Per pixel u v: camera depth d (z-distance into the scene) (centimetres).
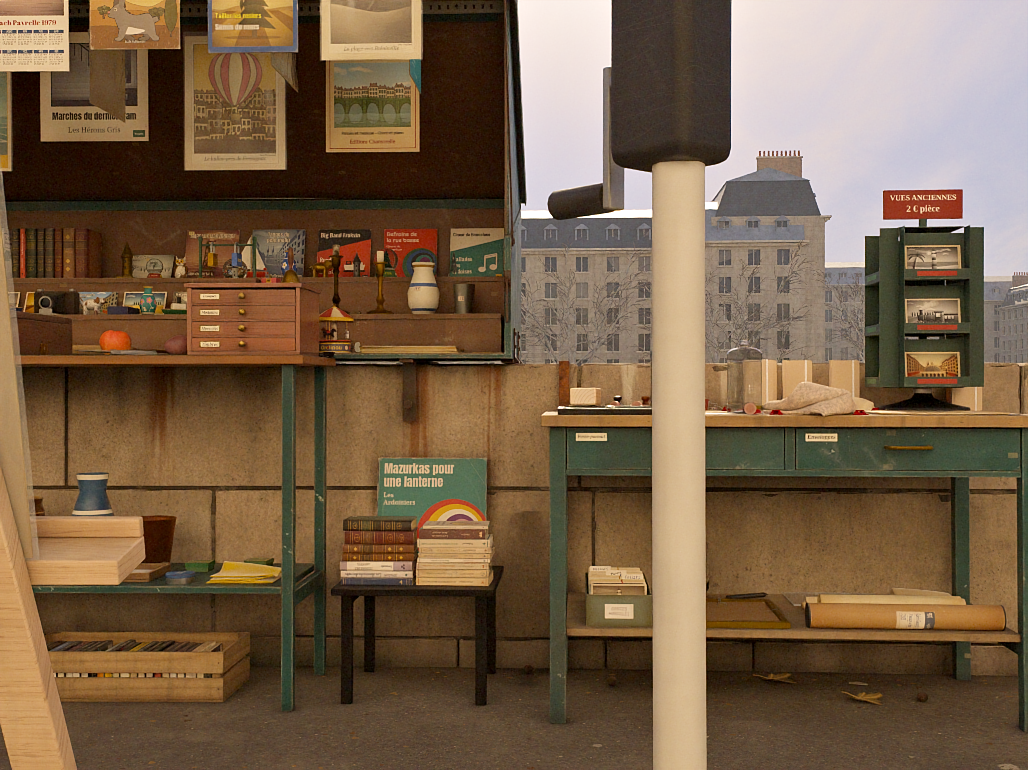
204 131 357.0
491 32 362.7
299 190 417.2
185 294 403.6
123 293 405.1
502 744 282.3
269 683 340.4
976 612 298.1
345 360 379.9
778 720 302.8
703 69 85.9
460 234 414.2
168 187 418.1
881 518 354.1
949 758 273.2
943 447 295.0
